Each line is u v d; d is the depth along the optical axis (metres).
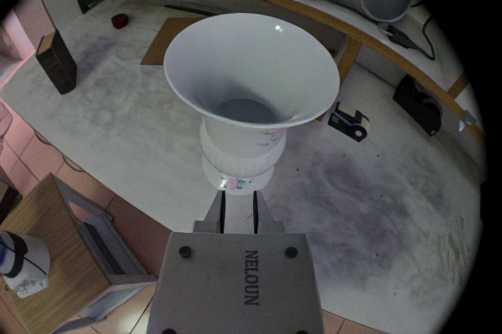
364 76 0.506
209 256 0.111
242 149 0.270
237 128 0.216
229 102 0.349
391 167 0.413
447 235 0.353
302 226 0.374
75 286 0.507
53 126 0.449
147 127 0.441
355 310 0.318
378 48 0.240
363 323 0.307
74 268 0.525
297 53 0.234
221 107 0.353
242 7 0.565
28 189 1.162
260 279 0.099
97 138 0.434
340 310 0.320
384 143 0.433
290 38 0.231
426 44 0.253
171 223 0.377
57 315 0.470
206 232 0.134
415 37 0.255
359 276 0.340
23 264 0.424
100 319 0.831
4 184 0.929
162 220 0.378
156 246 1.069
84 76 0.503
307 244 0.113
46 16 0.782
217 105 0.321
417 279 0.326
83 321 0.732
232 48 0.255
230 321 0.084
